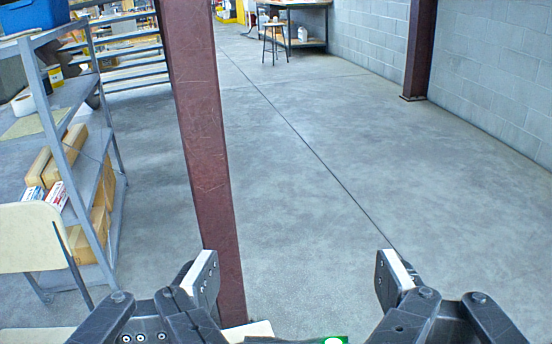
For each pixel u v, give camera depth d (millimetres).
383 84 4070
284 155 2615
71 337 91
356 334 1299
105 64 3374
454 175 2241
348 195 2126
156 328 114
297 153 2631
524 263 1490
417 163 2408
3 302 1471
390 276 128
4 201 2299
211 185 837
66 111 1309
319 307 1434
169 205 2148
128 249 1813
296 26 6288
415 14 3063
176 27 628
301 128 3022
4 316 1396
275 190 2223
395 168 2366
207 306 140
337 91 3870
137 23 5917
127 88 3978
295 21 6966
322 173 2365
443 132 2840
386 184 2202
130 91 4469
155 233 1921
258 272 1635
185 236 1888
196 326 92
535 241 1609
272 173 2403
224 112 3471
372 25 4270
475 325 90
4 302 1472
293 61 5251
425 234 1766
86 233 1340
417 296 108
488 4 2401
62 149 1155
